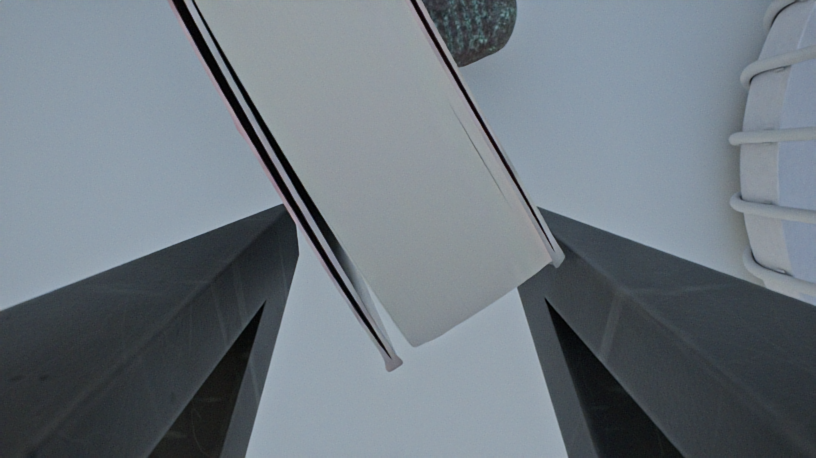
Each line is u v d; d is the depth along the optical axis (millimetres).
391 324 287
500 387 298
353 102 67
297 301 279
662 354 53
